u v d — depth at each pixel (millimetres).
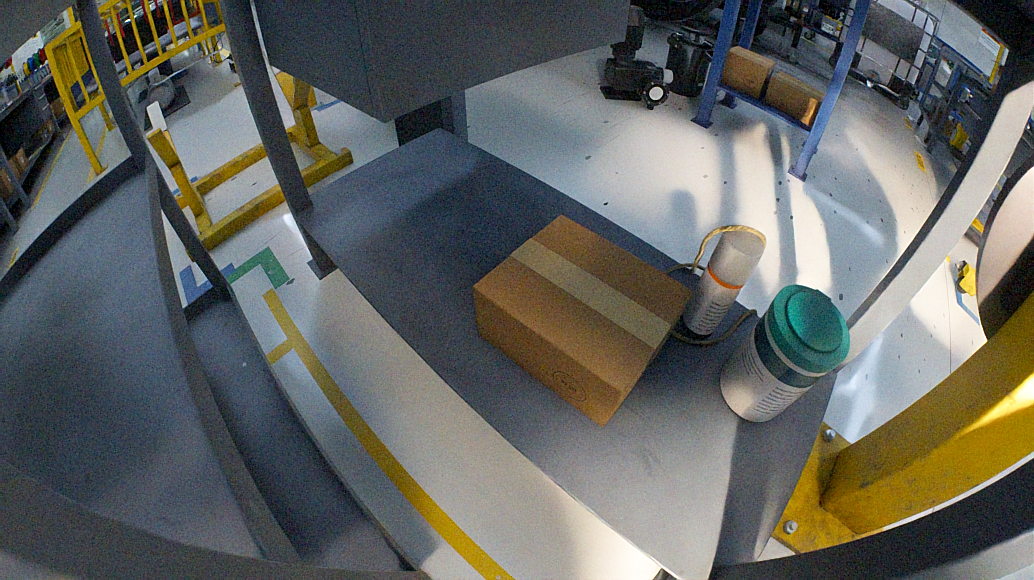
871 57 2541
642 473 491
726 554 408
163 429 199
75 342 231
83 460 164
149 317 259
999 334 276
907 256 407
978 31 2534
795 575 241
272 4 419
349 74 372
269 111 631
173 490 174
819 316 425
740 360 514
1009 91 157
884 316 468
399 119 1181
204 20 1570
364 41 315
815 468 635
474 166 925
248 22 489
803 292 450
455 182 883
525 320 504
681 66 1639
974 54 2909
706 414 544
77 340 233
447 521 616
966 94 2505
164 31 1412
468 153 962
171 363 234
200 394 206
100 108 1786
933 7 3140
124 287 280
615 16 541
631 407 554
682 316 635
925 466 351
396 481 657
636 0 2415
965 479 285
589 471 495
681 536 431
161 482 175
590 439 524
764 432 519
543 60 495
